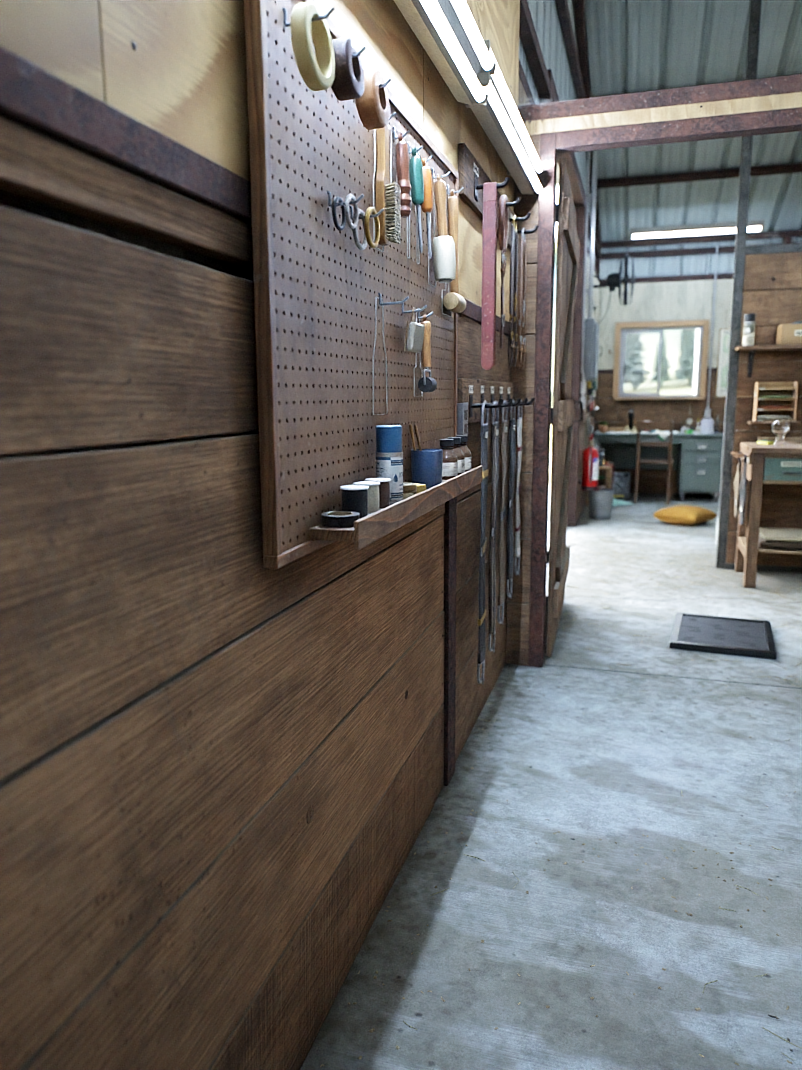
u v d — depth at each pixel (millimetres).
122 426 836
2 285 673
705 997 1555
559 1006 1534
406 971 1630
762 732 2768
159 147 871
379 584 1712
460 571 2502
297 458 1191
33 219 703
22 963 730
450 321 2090
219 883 1081
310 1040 1433
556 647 3713
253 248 1063
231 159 1030
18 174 689
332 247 1287
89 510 791
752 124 2880
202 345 981
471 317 2475
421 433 1860
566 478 3931
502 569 2876
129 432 848
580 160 6744
